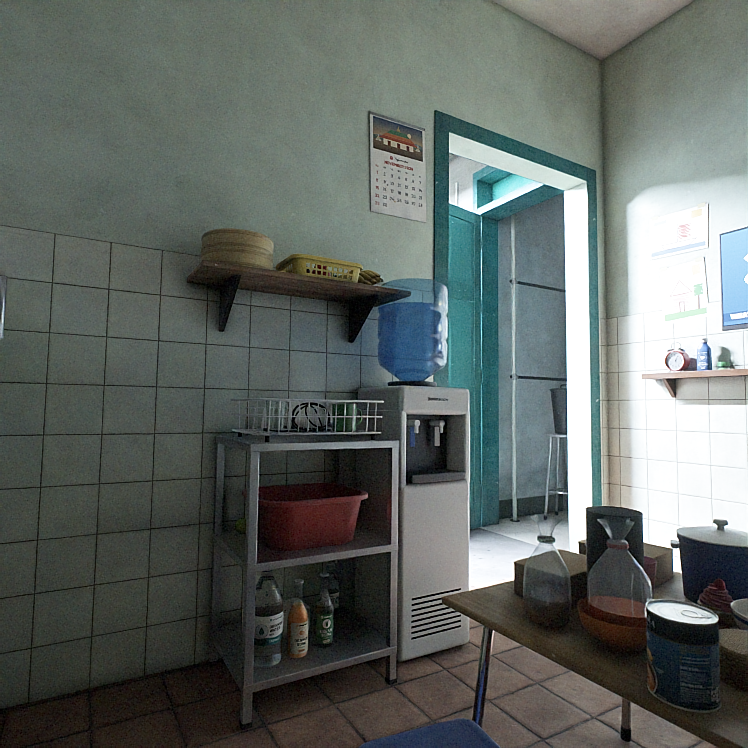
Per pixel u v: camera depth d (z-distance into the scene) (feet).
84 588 4.969
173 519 5.408
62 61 5.119
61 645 4.851
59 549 4.883
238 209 5.947
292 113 6.356
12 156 4.867
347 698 4.846
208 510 5.592
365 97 6.912
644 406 8.558
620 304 9.036
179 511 5.442
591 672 2.521
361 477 6.296
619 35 8.952
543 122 8.697
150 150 5.494
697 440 7.806
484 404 12.200
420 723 4.477
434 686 5.076
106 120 5.293
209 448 5.632
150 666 5.224
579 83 9.242
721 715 2.170
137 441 5.273
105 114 5.291
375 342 6.777
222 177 5.872
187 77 5.732
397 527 5.235
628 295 8.912
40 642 4.770
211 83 5.865
